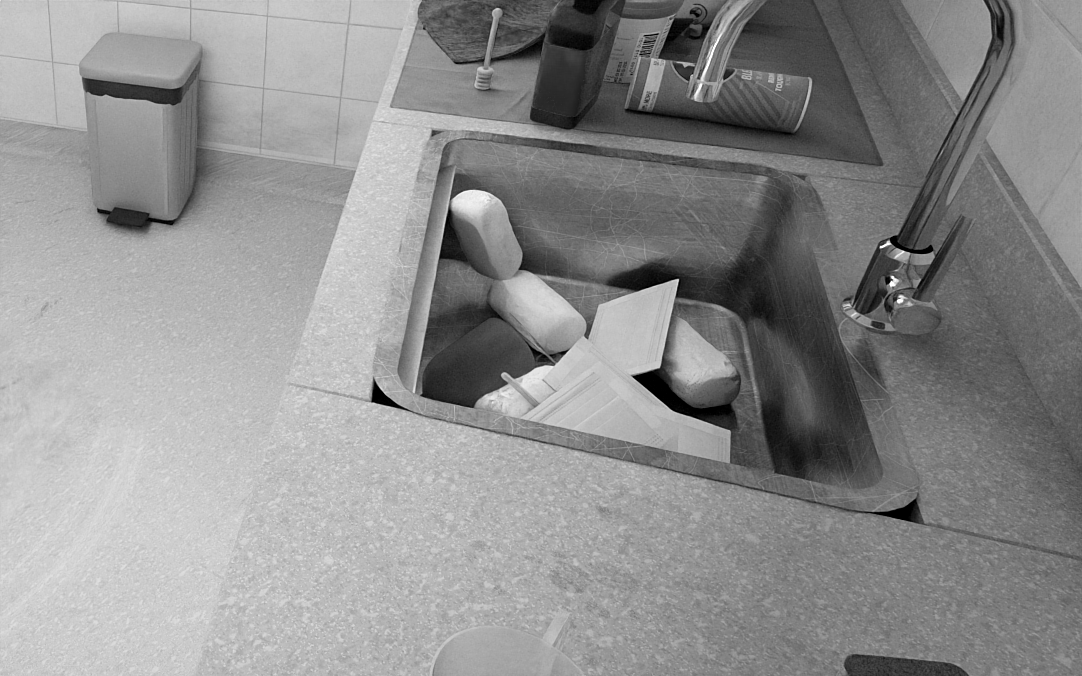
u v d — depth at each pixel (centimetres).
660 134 128.9
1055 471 84.3
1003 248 99.9
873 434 87.7
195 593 182.9
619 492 83.7
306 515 82.9
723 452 107.8
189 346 236.9
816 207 114.6
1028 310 94.2
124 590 184.1
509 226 126.6
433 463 86.9
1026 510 81.4
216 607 76.4
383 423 90.8
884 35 137.7
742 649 72.4
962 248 107.3
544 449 87.7
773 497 82.9
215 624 75.3
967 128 87.9
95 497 201.7
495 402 110.5
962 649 72.2
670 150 125.9
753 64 142.8
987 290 101.3
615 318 126.7
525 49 150.2
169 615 179.6
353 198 120.4
